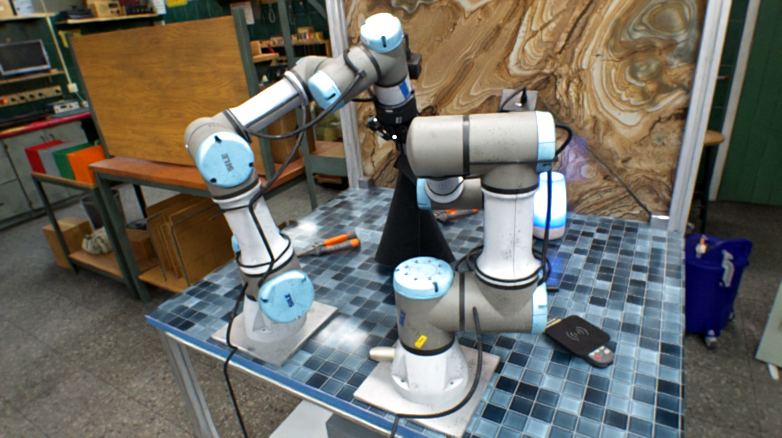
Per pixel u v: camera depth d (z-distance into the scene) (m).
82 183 2.412
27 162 4.027
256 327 0.872
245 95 1.655
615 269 1.006
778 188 2.965
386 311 0.944
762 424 1.549
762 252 2.529
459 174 0.570
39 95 4.538
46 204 2.834
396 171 1.545
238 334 0.901
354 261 1.146
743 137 2.954
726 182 3.110
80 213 4.126
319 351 0.849
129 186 4.732
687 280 1.862
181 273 2.496
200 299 1.049
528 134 0.521
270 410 1.827
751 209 3.013
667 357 0.752
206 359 2.144
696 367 1.818
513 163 0.532
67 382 2.075
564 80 1.157
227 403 1.881
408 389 0.703
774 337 1.725
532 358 0.782
